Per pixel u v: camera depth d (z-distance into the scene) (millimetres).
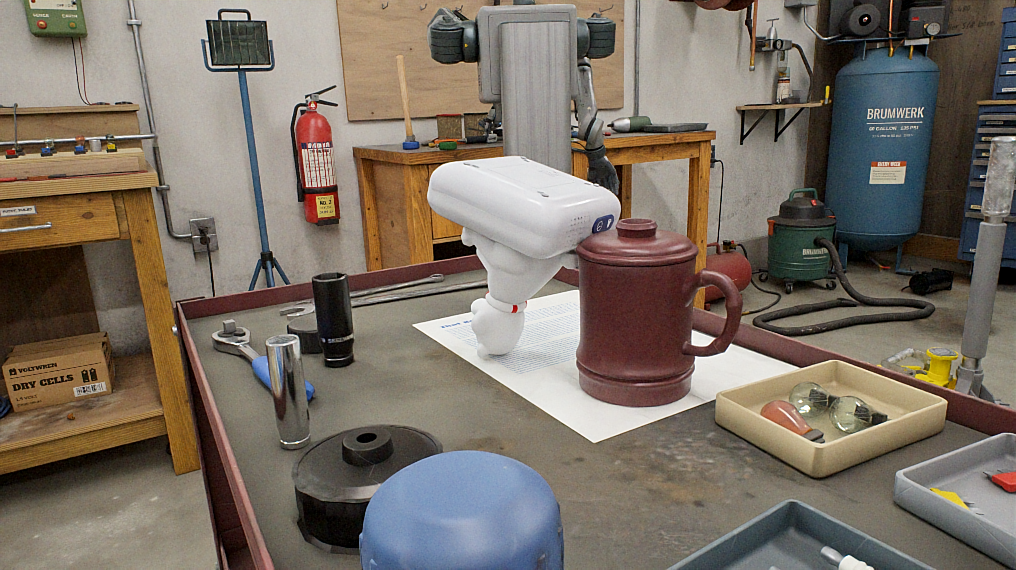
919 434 410
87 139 2040
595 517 351
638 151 2633
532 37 1613
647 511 355
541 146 1683
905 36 3453
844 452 380
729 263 3333
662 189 3539
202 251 2410
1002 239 1758
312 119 2429
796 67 3866
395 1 2603
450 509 218
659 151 2688
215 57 2144
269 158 2506
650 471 392
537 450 421
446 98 2794
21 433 1799
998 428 415
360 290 813
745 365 539
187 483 1930
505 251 517
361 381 540
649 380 466
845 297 3426
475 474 237
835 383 491
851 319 2990
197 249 2400
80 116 2044
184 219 2403
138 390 2053
